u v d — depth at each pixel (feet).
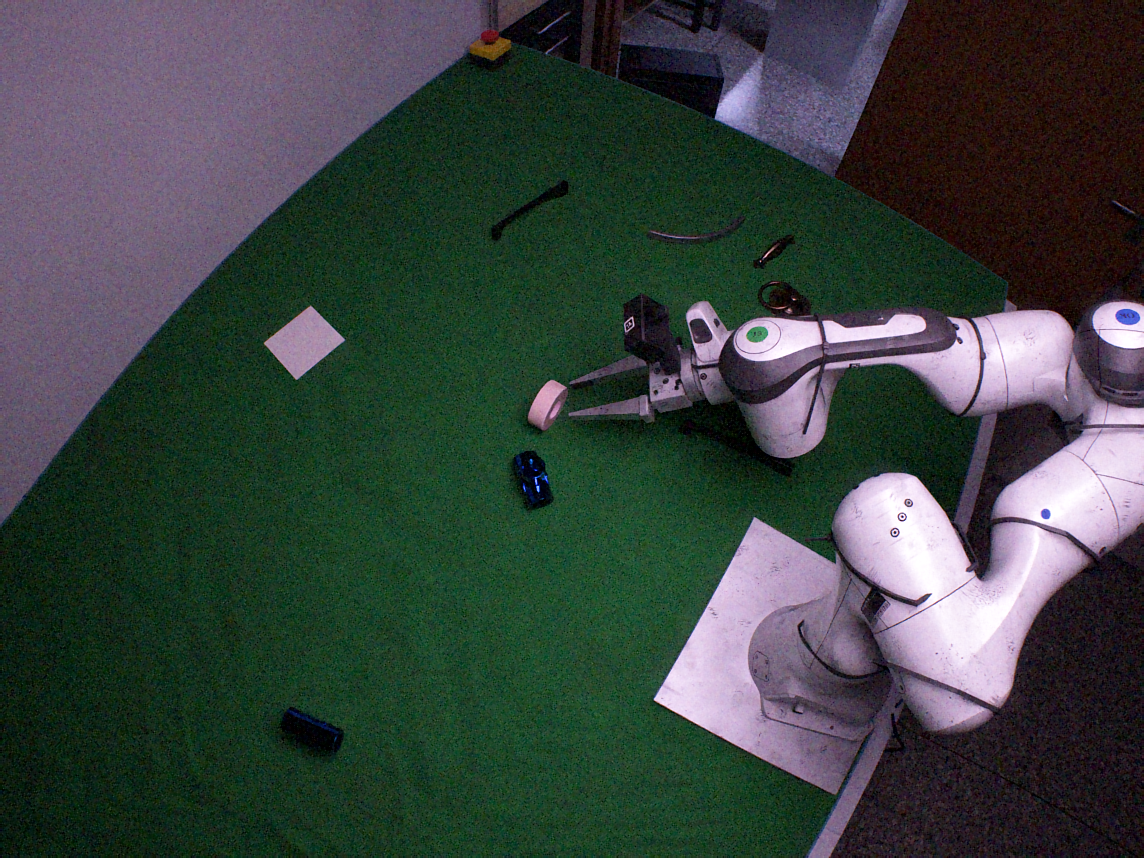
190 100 2.717
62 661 2.523
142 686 2.523
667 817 2.446
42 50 1.980
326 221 3.741
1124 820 4.908
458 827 2.392
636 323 2.482
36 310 2.501
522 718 2.616
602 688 2.687
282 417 3.165
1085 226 4.486
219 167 3.168
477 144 4.073
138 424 3.104
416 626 2.764
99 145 2.388
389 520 2.967
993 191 4.975
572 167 4.004
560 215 3.813
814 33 8.922
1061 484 1.576
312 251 3.635
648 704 2.663
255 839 2.281
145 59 2.351
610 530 2.998
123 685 2.513
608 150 4.094
